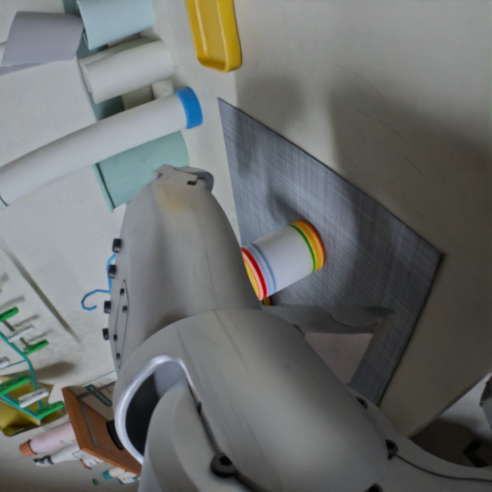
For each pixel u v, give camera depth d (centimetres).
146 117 36.4
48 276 70.1
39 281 69.5
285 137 25.2
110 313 15.3
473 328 15.5
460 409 142.3
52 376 90.6
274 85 23.3
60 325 80.4
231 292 10.7
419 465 6.0
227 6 22.1
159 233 11.2
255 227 38.2
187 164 52.3
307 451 5.3
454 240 15.0
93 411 109.5
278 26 19.5
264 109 26.0
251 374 6.9
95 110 54.3
